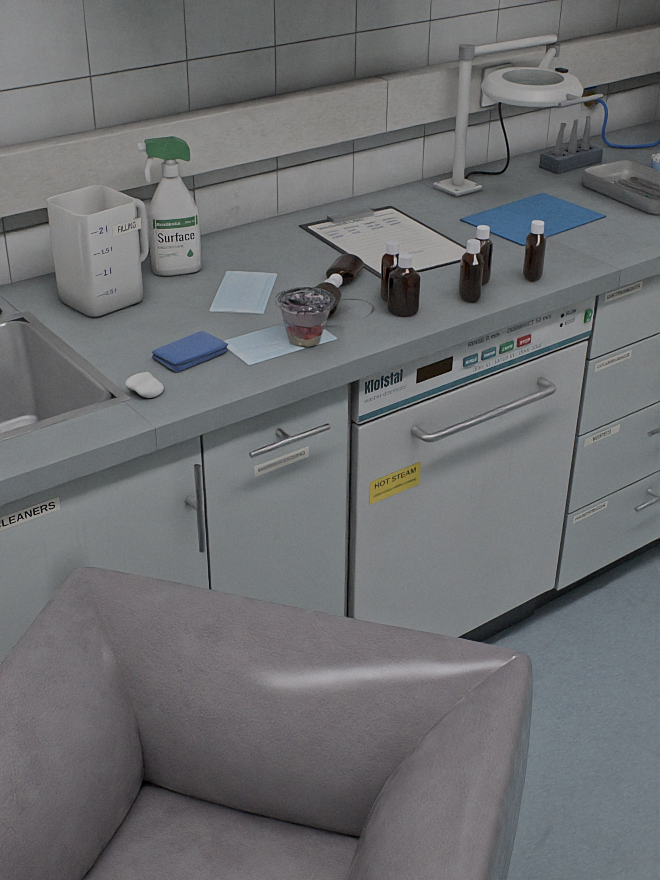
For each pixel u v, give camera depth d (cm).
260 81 233.5
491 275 224.7
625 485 267.4
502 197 260.9
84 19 206.5
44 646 161.7
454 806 138.6
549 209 253.7
